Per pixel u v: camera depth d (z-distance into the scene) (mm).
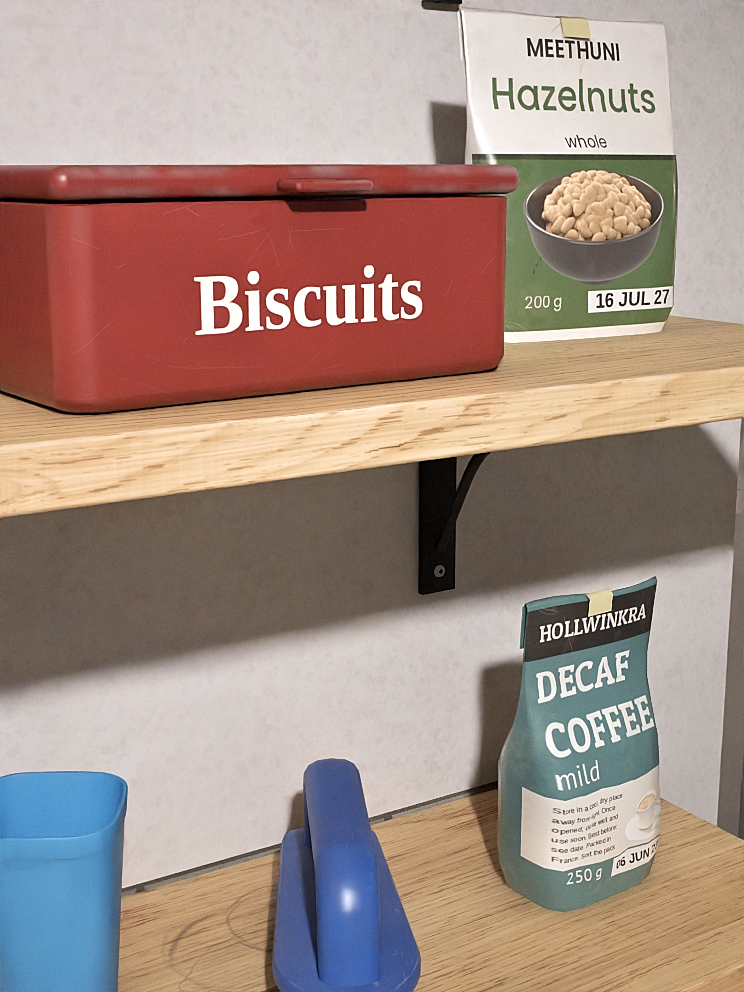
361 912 572
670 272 687
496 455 796
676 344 645
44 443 421
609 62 669
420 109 726
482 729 830
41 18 613
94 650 684
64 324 451
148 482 441
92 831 624
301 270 494
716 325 722
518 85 643
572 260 653
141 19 637
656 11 798
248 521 717
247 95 672
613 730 703
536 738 683
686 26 812
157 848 725
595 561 853
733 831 3180
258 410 472
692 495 888
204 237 469
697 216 845
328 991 566
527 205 638
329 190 479
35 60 615
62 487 426
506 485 804
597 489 843
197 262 470
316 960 589
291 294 493
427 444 496
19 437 426
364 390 514
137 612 693
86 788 622
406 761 803
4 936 576
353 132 707
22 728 672
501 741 840
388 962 587
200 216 467
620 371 561
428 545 772
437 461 765
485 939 674
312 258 496
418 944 670
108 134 639
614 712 707
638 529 868
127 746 704
